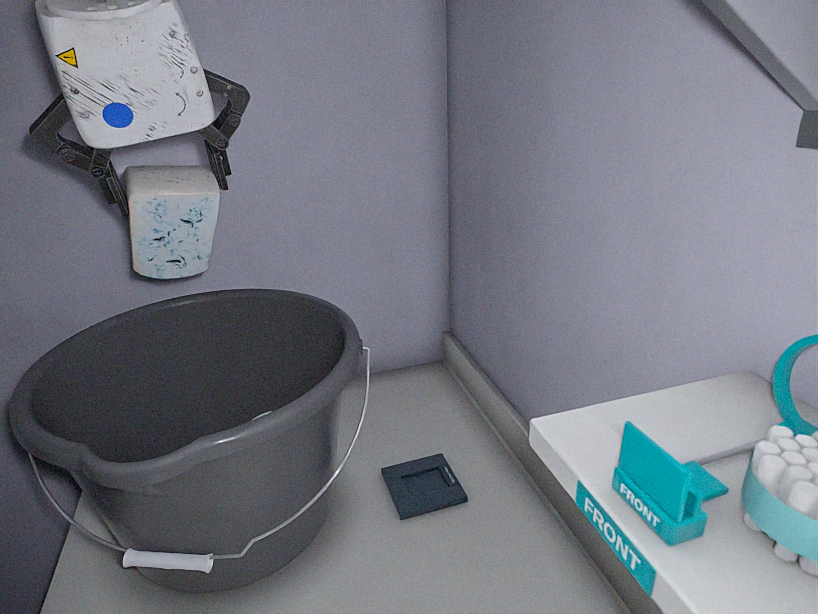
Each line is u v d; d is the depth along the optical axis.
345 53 0.765
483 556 0.615
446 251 0.932
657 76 0.414
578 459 0.301
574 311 0.579
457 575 0.594
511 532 0.644
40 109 0.691
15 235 0.739
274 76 0.751
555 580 0.583
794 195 0.325
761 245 0.351
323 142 0.804
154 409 0.710
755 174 0.347
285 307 0.717
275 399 0.763
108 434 0.647
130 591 0.595
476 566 0.604
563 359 0.618
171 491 0.471
